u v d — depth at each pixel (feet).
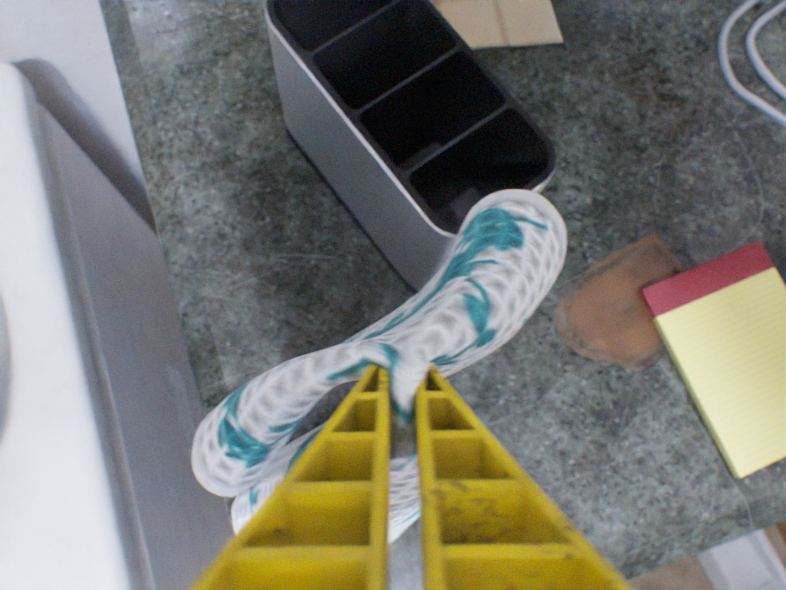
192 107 1.519
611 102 1.598
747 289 1.460
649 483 1.372
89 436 1.521
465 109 1.243
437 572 0.264
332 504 0.320
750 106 1.621
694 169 1.567
